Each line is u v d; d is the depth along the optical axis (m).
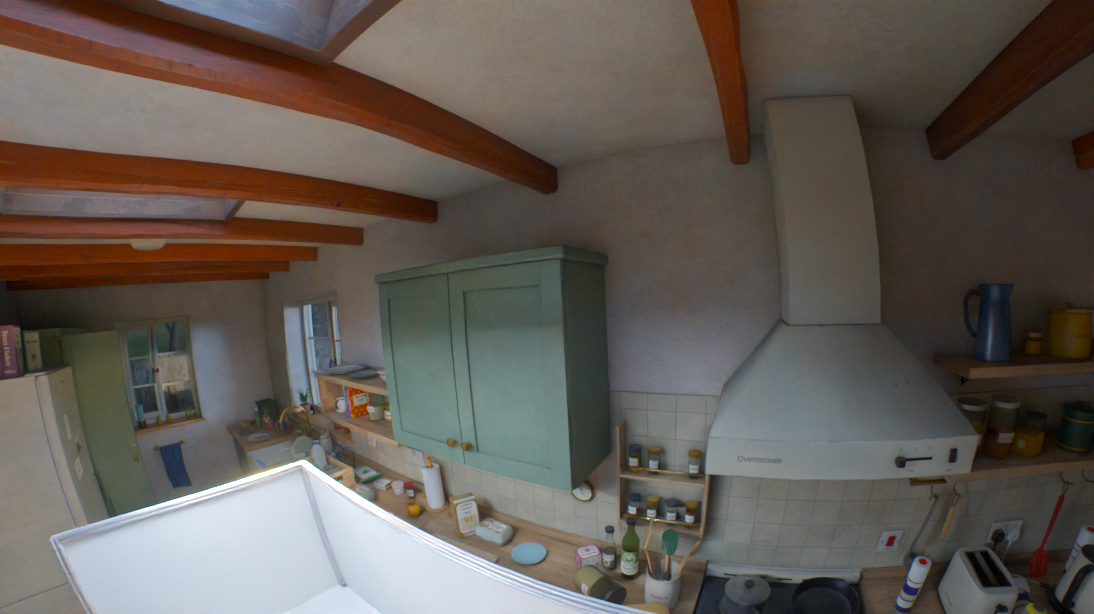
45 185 0.276
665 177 1.116
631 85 0.738
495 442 1.136
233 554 0.716
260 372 2.958
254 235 1.345
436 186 1.393
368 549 0.875
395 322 1.337
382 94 0.627
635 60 0.636
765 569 1.005
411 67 0.595
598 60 0.639
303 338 2.907
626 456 1.247
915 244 0.752
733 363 1.064
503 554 1.314
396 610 0.870
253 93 0.403
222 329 2.593
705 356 1.106
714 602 0.946
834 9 0.371
